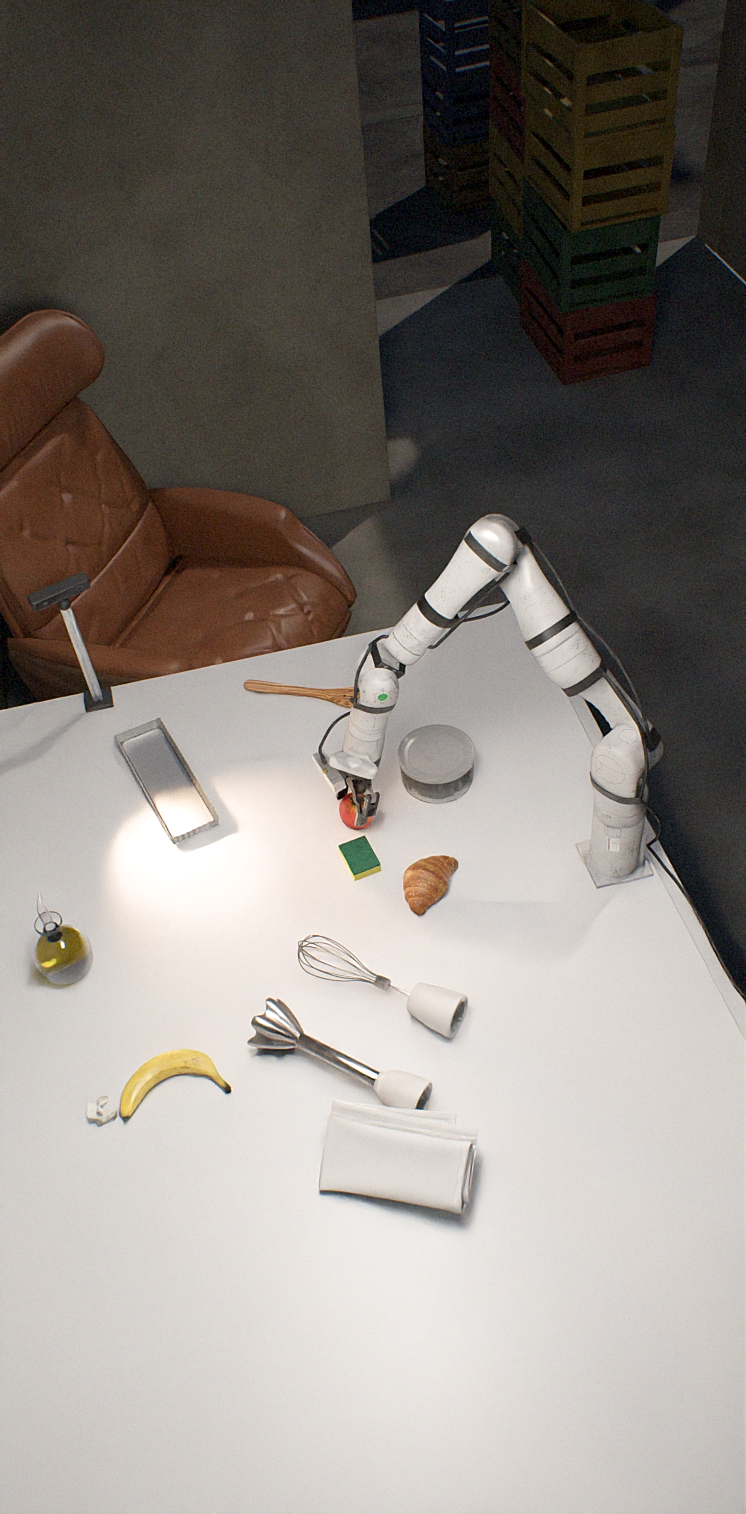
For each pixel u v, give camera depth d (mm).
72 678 2937
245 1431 1630
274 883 2247
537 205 4489
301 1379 1667
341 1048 2002
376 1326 1706
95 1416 1657
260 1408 1647
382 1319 1711
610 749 1963
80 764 2499
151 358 3669
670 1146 1850
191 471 3976
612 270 4391
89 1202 1859
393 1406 1636
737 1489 1545
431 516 4173
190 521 3372
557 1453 1585
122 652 2885
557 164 4238
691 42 7049
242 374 3779
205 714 2574
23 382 2845
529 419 4536
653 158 4268
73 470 3061
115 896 2256
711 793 3227
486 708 2522
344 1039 2013
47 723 2590
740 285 5090
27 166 3215
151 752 2506
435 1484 1572
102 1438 1638
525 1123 1890
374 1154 1817
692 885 3027
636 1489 1552
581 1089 1922
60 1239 1824
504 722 2489
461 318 5095
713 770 3282
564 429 4471
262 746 2495
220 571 3321
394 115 6664
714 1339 1663
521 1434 1603
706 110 6369
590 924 2132
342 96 3286
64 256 3399
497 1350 1673
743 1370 1635
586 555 3960
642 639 3661
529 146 4467
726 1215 1774
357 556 4052
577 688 1964
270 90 3231
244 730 2531
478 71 5390
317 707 2563
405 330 5064
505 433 4485
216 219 3430
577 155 4060
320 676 2629
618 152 4091
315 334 3746
